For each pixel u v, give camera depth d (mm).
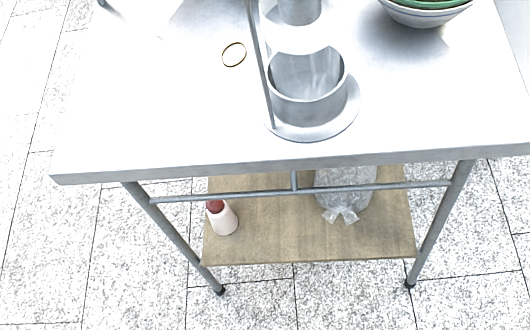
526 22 1009
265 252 1000
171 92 609
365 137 536
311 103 506
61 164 572
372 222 1003
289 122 547
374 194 1036
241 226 1038
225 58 628
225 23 662
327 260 980
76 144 585
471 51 580
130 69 640
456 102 544
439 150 521
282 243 1005
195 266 1034
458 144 516
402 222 995
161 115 591
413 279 1126
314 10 433
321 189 727
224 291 1241
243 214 1052
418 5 527
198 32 660
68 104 622
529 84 1149
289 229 1020
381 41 607
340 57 533
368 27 623
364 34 617
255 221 1040
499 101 537
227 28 656
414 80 568
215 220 974
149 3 706
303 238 1005
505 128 518
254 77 604
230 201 1074
